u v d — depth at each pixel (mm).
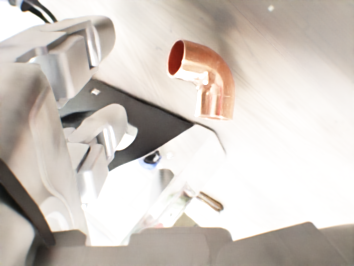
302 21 102
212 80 138
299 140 158
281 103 145
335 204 185
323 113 130
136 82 260
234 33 129
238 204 338
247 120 179
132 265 68
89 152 158
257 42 124
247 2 112
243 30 124
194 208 565
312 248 70
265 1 106
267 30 116
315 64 113
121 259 69
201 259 68
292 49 114
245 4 113
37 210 70
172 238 74
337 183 165
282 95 139
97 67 163
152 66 212
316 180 178
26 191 68
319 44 105
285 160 185
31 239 66
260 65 134
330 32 98
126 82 278
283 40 114
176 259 69
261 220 325
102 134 182
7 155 68
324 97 122
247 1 112
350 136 130
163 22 160
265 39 120
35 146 79
